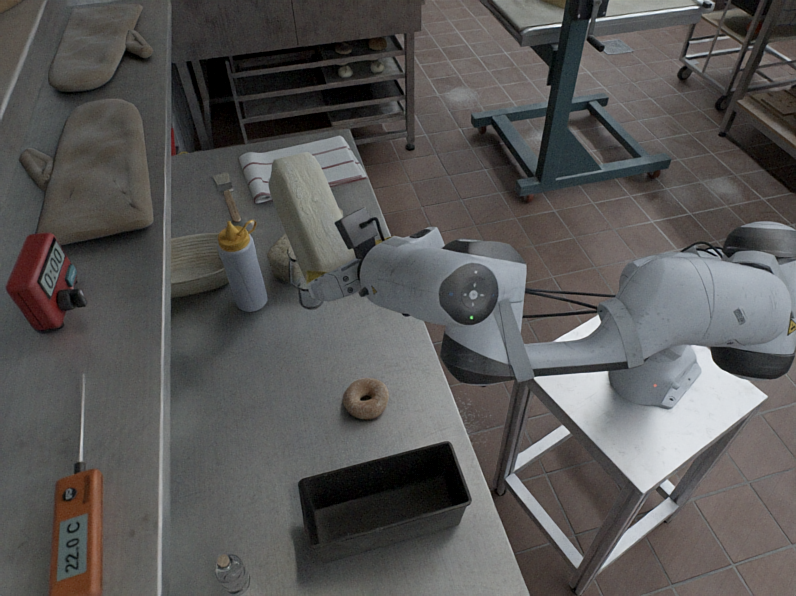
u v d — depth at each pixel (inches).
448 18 176.57
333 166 64.89
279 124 136.13
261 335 48.79
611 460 48.96
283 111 117.98
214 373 46.19
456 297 24.95
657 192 117.50
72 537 19.45
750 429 80.91
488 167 123.73
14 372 24.93
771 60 156.22
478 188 118.77
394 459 37.14
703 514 72.84
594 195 116.93
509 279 27.56
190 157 66.71
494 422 81.97
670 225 110.48
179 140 109.69
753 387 53.75
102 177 32.98
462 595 35.00
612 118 128.22
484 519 38.11
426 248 27.45
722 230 109.37
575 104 132.85
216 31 99.72
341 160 65.55
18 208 32.56
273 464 40.86
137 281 28.59
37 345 25.92
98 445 22.55
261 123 136.42
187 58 101.49
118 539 20.10
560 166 111.10
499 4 101.18
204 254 54.13
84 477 20.91
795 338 30.92
